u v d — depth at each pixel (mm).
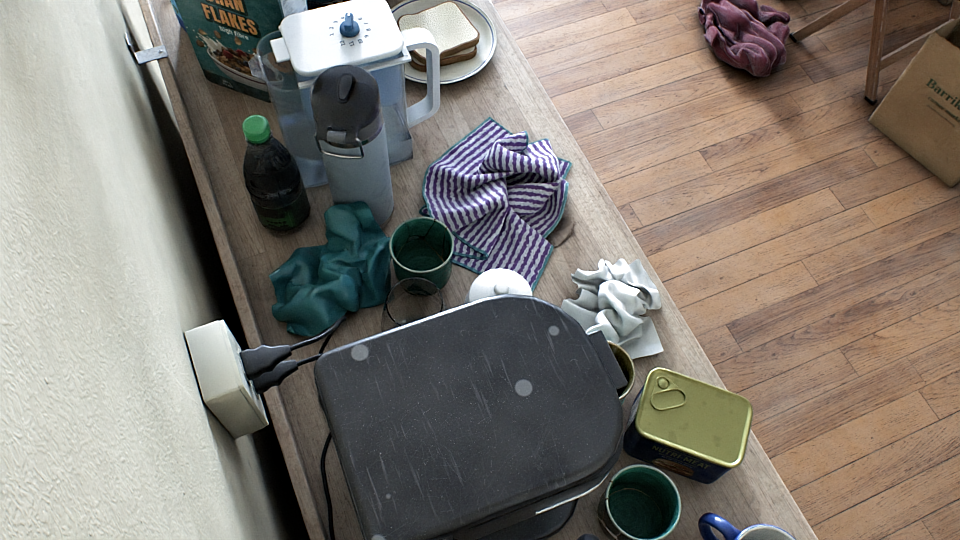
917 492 1795
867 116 2329
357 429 632
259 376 731
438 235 1003
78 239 459
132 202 687
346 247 1009
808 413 1877
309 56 925
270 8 990
